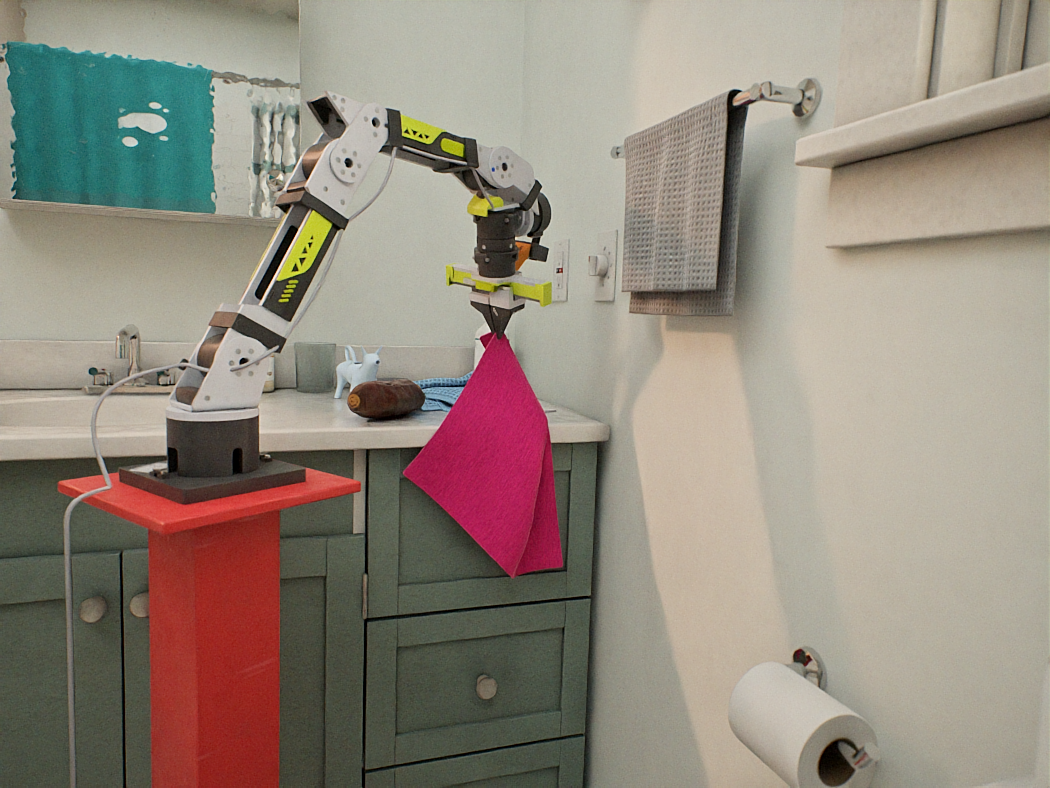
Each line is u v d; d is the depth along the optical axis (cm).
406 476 108.9
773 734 65.2
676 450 101.5
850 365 71.3
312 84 147.9
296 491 79.9
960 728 60.6
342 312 154.8
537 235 113.0
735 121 81.0
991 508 57.8
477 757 120.7
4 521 97.1
